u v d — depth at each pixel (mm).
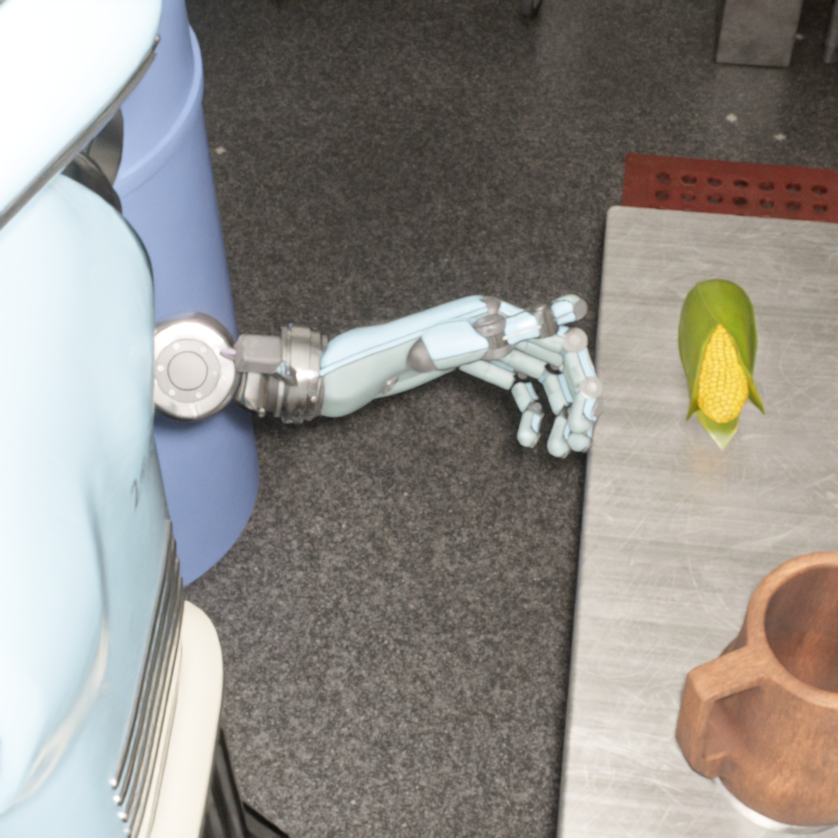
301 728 2006
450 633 2092
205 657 873
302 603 2128
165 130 1615
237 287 2520
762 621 901
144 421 675
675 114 2774
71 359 592
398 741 1991
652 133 2742
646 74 2848
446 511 2223
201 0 3025
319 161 2714
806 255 1332
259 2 3017
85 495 600
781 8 2751
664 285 1313
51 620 559
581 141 2732
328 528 2208
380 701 2028
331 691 2039
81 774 646
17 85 420
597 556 1137
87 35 438
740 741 939
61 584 568
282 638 2093
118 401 639
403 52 2906
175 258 1734
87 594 593
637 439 1207
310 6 3005
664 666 1077
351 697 2033
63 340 587
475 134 2751
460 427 2322
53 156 441
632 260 1333
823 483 1175
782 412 1221
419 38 2932
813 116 2762
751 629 898
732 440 1204
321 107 2808
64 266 598
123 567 674
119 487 657
